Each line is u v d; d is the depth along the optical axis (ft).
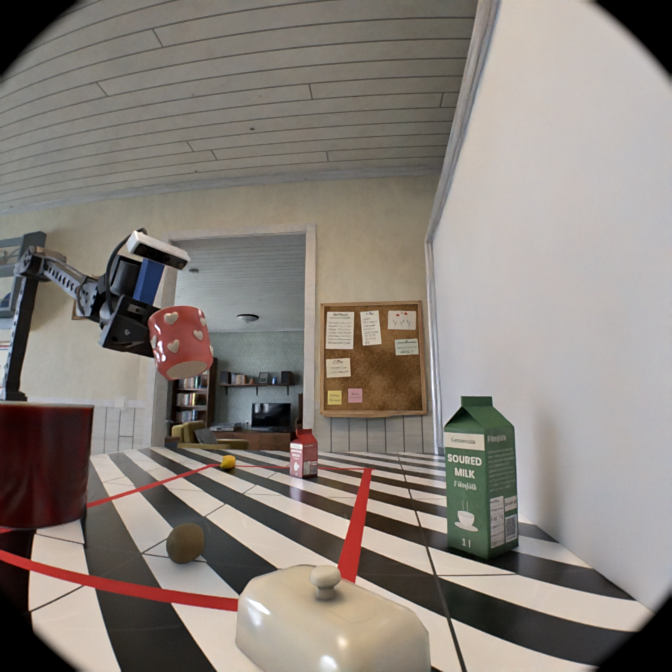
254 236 7.219
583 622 0.899
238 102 5.408
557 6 1.269
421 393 6.282
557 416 1.626
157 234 7.418
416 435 6.197
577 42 1.198
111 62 4.466
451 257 4.032
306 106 5.533
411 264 6.777
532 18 1.535
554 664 0.733
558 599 1.059
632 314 1.082
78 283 2.110
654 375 0.980
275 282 13.796
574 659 0.733
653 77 0.828
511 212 2.142
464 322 3.498
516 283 2.120
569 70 1.305
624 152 1.050
